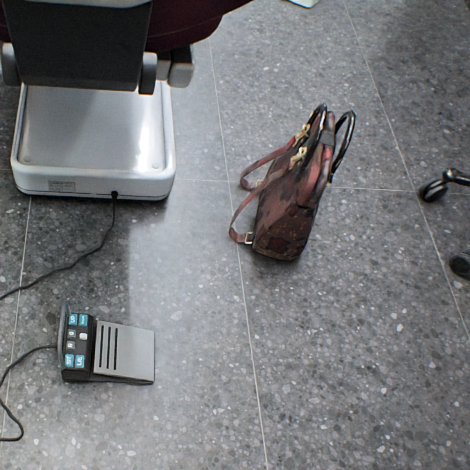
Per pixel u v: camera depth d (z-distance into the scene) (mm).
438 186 1398
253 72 1686
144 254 1288
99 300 1212
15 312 1180
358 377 1160
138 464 1029
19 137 1323
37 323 1170
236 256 1305
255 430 1081
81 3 601
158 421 1076
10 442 1033
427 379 1170
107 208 1354
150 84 817
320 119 1038
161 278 1256
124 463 1028
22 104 1379
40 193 1333
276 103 1616
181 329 1189
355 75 1716
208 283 1258
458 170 1374
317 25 1848
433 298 1283
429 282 1307
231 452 1054
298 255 1253
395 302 1269
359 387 1148
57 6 638
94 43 707
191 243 1316
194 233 1333
